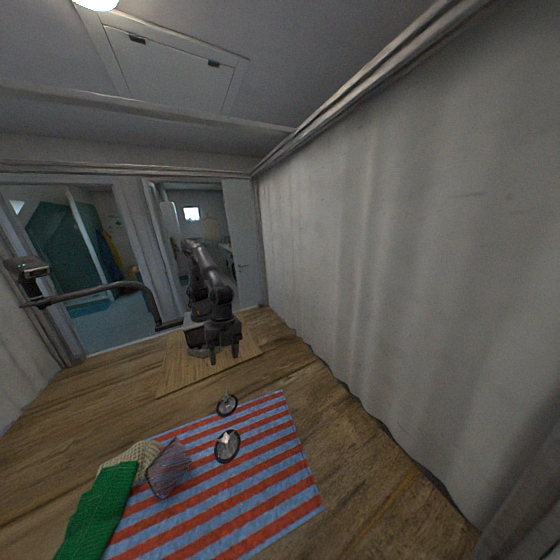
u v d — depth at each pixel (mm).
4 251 670
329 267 624
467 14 219
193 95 1124
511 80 223
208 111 1299
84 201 3444
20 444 553
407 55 273
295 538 358
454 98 273
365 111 402
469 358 321
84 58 849
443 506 383
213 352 440
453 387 353
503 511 276
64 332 1872
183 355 858
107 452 517
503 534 281
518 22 211
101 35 739
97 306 3498
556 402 239
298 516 381
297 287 856
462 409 349
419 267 365
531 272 243
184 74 961
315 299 727
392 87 343
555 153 210
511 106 227
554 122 206
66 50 805
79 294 615
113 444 535
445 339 342
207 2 667
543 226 228
